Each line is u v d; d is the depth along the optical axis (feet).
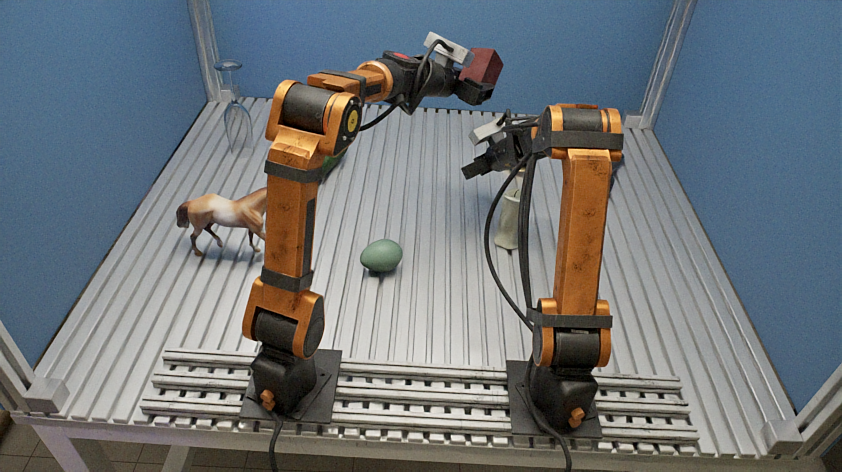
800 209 3.003
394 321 3.302
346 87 2.277
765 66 3.391
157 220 3.798
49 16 2.833
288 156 2.159
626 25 4.603
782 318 3.100
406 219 3.938
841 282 2.670
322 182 4.223
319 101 2.205
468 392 2.843
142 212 3.846
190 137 4.573
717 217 3.867
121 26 3.524
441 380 2.956
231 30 4.729
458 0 4.521
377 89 2.632
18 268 2.733
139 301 3.255
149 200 3.946
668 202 4.256
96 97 3.309
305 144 2.188
